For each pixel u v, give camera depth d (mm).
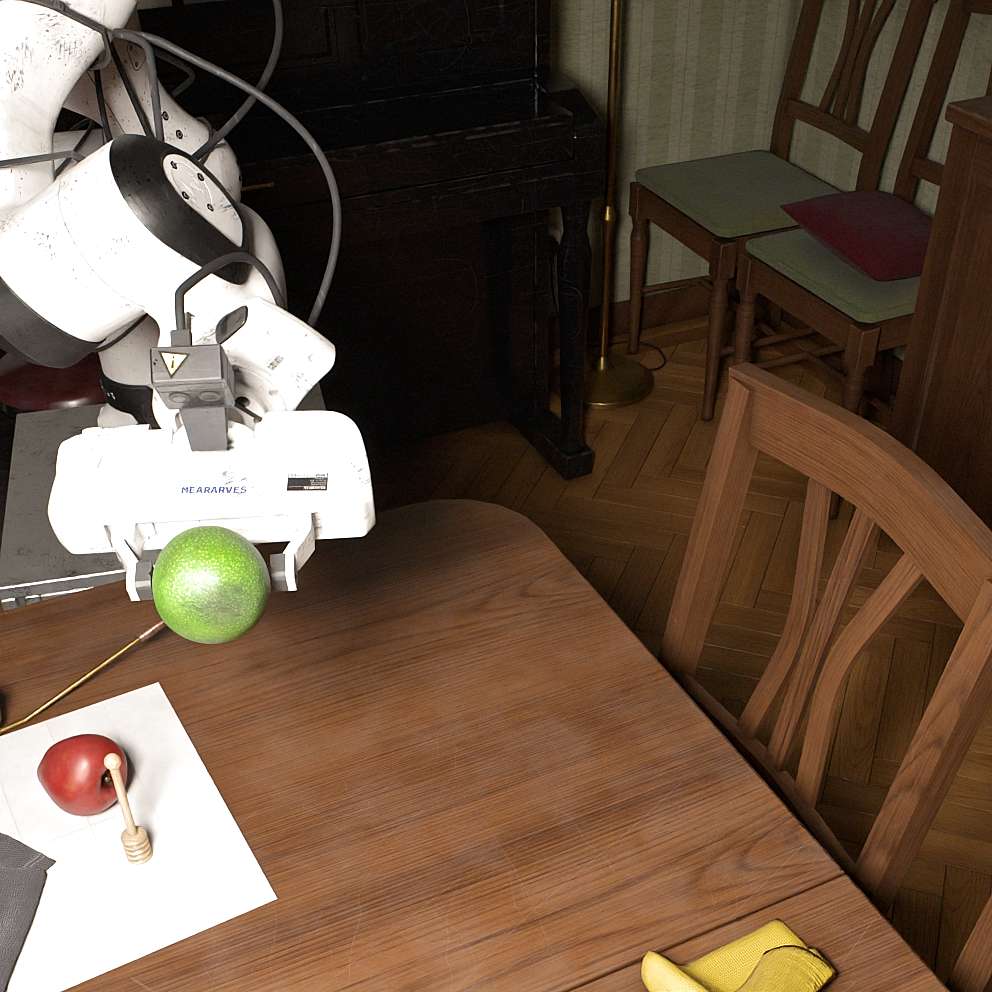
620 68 2958
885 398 3107
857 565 1138
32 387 2174
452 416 2873
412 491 2803
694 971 902
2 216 821
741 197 2837
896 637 2406
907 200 2765
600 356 3135
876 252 2439
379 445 2831
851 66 2846
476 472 2864
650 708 1129
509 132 2274
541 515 2729
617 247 3245
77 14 844
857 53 2828
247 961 919
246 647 1195
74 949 927
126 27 1130
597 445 2955
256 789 1052
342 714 1123
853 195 2580
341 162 2169
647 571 2571
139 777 1063
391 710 1127
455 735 1102
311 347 797
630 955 923
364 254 2545
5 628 1218
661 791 1050
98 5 858
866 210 2529
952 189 2161
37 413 1602
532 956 922
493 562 1301
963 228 2172
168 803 1040
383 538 1334
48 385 2178
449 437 2984
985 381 2224
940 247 2227
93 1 854
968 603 1007
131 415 1389
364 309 2617
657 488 2811
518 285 2748
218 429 773
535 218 2668
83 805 997
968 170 2116
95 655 1187
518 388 2910
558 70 2892
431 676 1163
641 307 3379
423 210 2287
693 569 1326
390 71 2354
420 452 2931
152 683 1156
